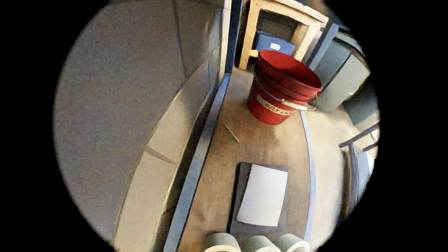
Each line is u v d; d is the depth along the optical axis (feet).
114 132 0.298
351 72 1.131
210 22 0.854
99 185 0.211
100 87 0.203
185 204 0.837
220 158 1.127
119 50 0.219
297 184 0.924
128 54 0.263
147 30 0.287
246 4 2.099
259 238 0.579
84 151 0.169
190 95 1.016
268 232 0.627
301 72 1.082
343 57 1.095
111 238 0.170
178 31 0.493
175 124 0.850
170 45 0.477
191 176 1.007
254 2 1.465
